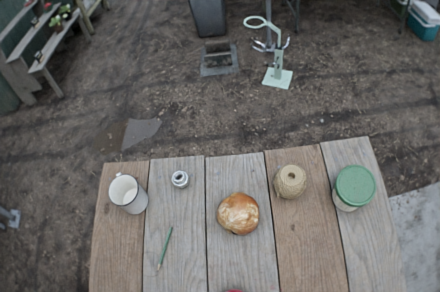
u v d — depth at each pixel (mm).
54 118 2004
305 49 2190
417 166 1383
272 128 1710
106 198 644
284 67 2065
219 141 1688
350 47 2171
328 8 2643
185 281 499
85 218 1409
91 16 3239
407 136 1534
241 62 2148
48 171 1651
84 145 1777
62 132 1886
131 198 638
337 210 567
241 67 2109
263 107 1828
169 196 638
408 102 1717
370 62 2028
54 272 1157
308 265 495
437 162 1365
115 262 530
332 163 647
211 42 2159
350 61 2051
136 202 572
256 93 1906
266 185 633
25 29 2225
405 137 1532
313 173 637
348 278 458
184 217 600
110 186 582
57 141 1829
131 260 534
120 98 2043
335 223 547
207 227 580
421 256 1017
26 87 1971
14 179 1619
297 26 2294
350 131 1624
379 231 512
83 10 2539
